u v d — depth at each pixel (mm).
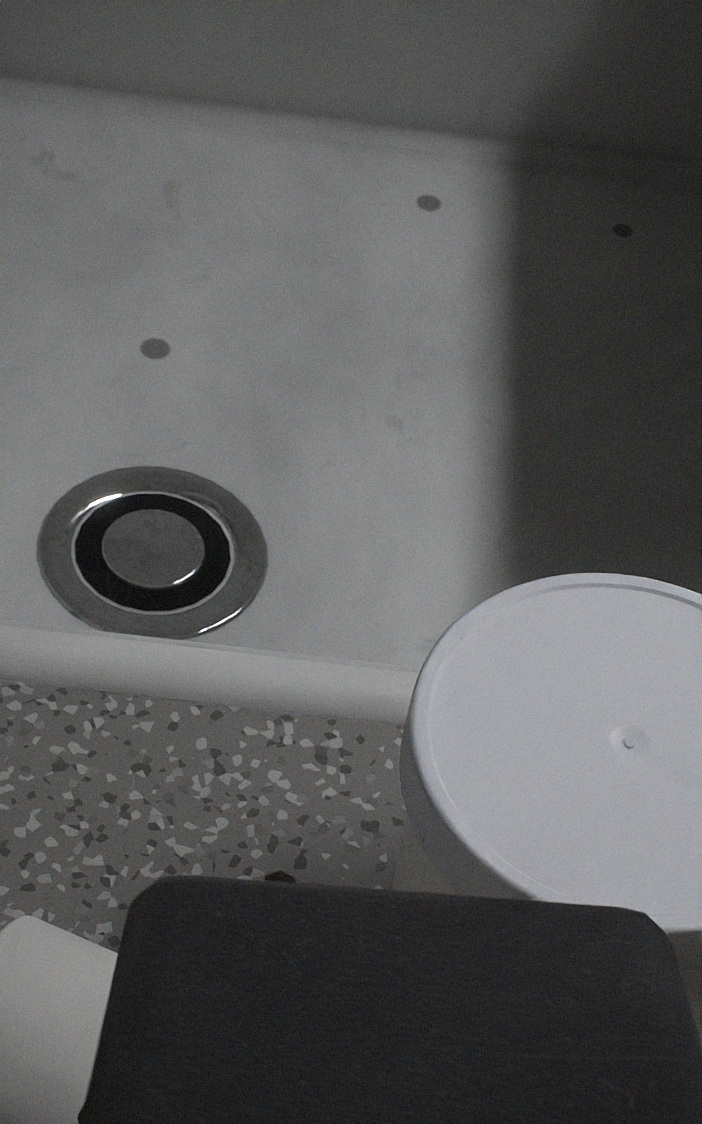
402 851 432
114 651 551
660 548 1014
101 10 1124
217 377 1048
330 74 1142
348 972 132
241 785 495
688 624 426
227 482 1010
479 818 394
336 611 972
